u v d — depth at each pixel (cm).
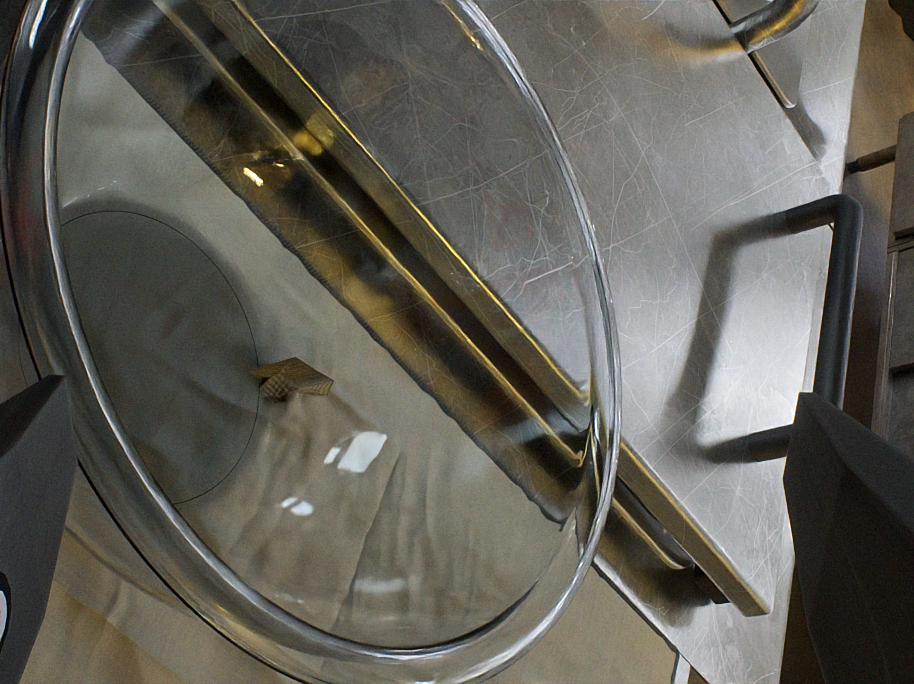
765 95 83.5
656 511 63.7
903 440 283.4
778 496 71.2
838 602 11.3
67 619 40.1
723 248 73.5
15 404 11.7
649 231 67.4
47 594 12.0
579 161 63.7
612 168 66.0
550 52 64.1
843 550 11.2
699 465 65.4
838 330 71.8
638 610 64.2
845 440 11.5
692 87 75.5
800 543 12.3
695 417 66.3
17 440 11.0
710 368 68.8
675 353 66.4
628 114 68.7
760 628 73.3
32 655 38.9
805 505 12.2
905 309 305.8
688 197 71.7
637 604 64.5
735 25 83.8
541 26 64.1
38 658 39.1
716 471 66.6
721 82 78.8
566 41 65.6
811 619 11.9
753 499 68.9
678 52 75.2
